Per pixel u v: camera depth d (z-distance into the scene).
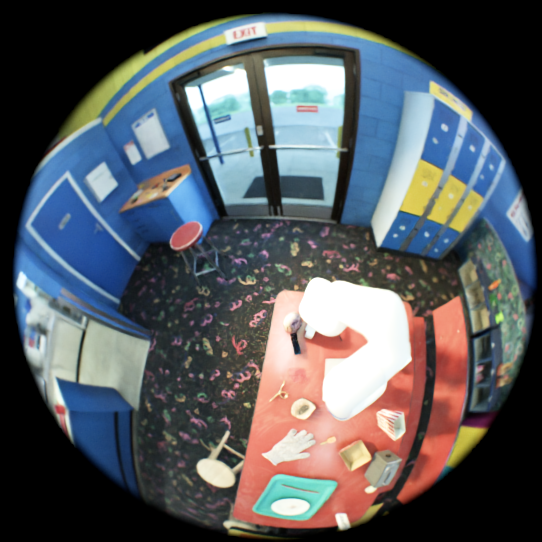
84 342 1.374
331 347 0.615
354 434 0.389
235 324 1.459
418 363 0.685
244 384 1.167
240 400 1.090
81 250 0.994
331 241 1.840
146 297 1.728
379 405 0.438
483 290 0.758
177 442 0.801
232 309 1.540
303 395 0.526
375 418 0.409
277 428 0.456
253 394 1.115
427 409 0.691
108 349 1.340
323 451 0.368
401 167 0.900
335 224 1.984
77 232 0.878
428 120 0.334
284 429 0.452
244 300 1.577
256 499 0.206
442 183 0.671
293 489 0.247
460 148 0.315
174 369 1.248
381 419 0.370
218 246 1.998
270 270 1.722
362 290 0.242
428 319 1.186
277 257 1.799
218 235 2.108
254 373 1.213
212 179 1.710
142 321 1.550
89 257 1.148
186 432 0.886
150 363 1.273
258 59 0.423
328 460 0.335
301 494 0.219
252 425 0.469
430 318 1.184
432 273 1.441
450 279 1.340
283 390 0.546
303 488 0.246
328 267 1.664
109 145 0.851
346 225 1.960
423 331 0.786
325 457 0.347
